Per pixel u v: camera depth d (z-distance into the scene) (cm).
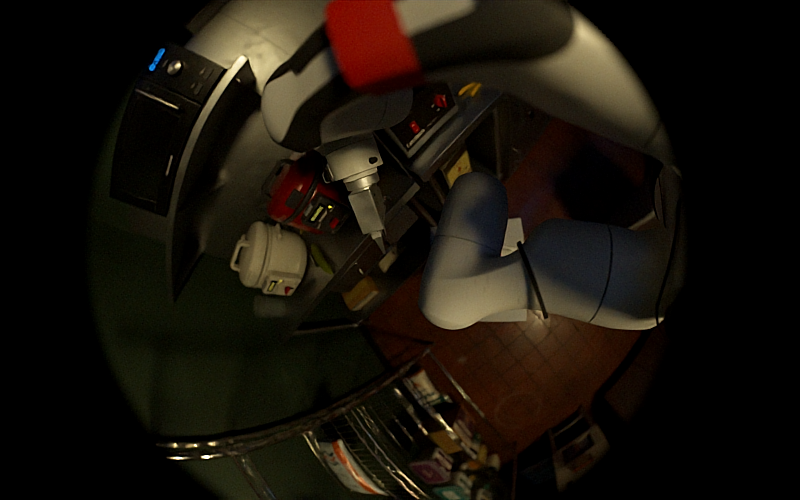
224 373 42.8
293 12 21.3
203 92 16.4
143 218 32.8
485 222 20.3
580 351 53.8
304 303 69.9
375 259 72.3
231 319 65.9
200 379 31.4
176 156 21.2
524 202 100.5
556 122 85.6
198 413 19.5
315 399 65.2
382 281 125.1
